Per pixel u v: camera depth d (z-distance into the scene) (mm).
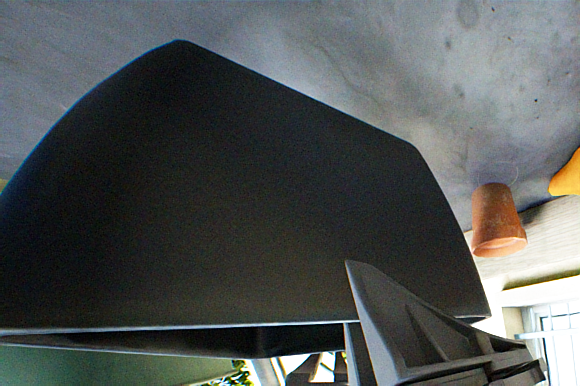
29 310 58
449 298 137
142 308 69
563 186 309
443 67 168
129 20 120
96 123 73
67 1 111
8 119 155
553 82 193
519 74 182
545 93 202
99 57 132
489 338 131
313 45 143
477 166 288
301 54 146
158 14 120
